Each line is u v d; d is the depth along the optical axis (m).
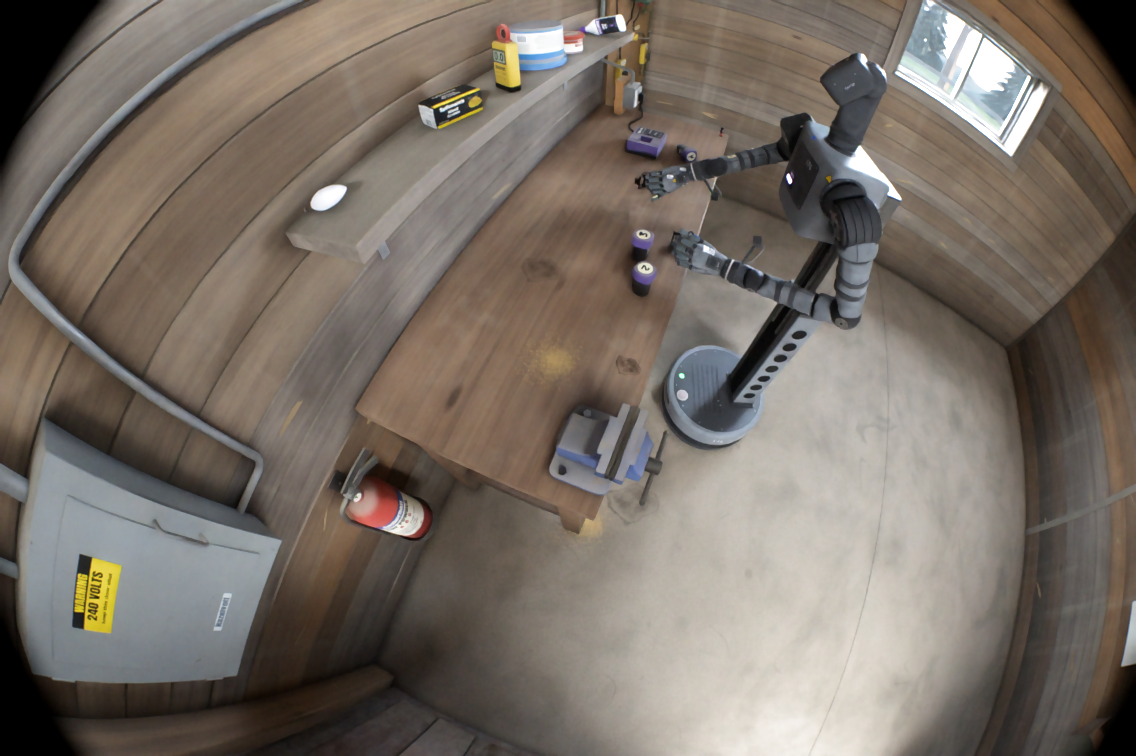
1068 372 1.294
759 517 1.607
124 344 0.262
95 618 0.144
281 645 0.701
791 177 0.725
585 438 0.758
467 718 1.208
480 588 1.468
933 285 2.206
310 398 0.703
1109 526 0.618
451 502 1.622
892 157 1.646
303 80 0.367
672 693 1.279
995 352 2.090
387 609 1.318
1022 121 0.820
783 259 2.300
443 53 0.604
